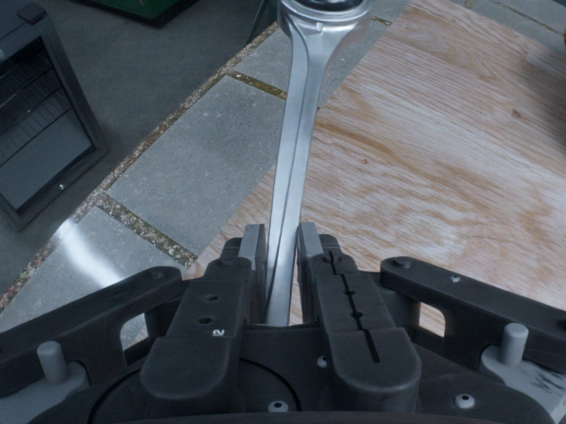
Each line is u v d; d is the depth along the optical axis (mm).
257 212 311
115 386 61
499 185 325
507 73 405
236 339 66
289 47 419
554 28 474
